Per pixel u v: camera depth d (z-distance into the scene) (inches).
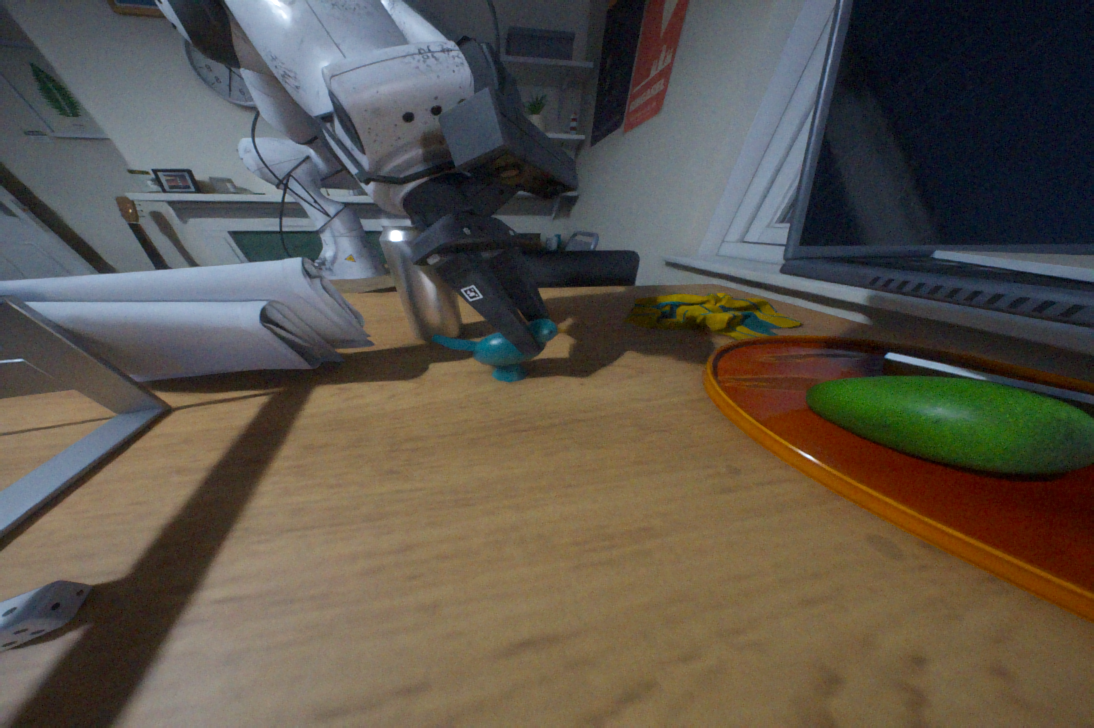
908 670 3.60
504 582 4.46
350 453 6.92
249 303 7.29
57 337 6.42
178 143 48.23
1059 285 4.39
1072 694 3.42
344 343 10.74
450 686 3.46
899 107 6.67
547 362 11.43
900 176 7.19
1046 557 4.67
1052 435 4.97
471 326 15.31
